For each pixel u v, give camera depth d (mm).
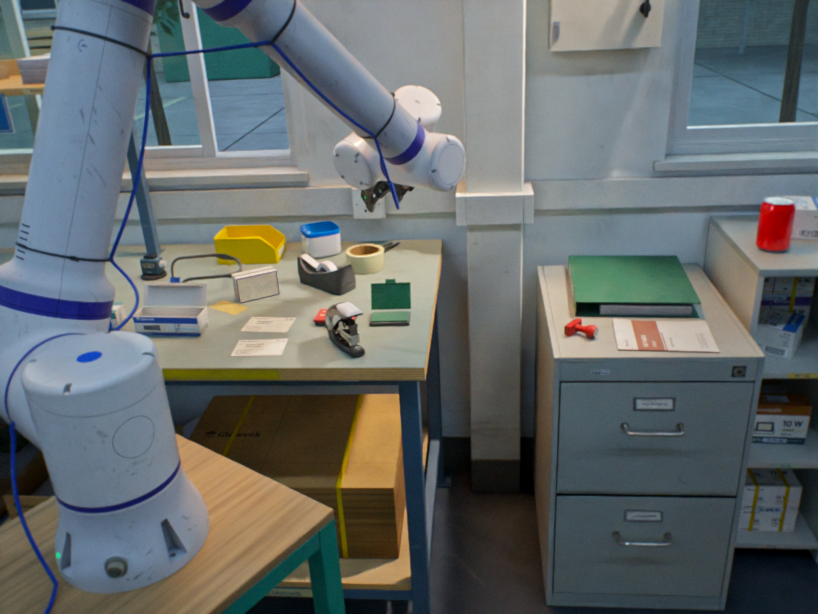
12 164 2235
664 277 1889
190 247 2171
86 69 972
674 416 1652
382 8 1904
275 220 2166
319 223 2085
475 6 1772
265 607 1956
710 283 1939
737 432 1655
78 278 1017
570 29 1808
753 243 1824
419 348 1516
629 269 1950
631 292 1815
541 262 2148
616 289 1836
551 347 1682
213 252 2120
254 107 10056
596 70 1921
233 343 1581
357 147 1371
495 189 1950
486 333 2123
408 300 1663
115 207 1055
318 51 1074
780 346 1838
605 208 2067
